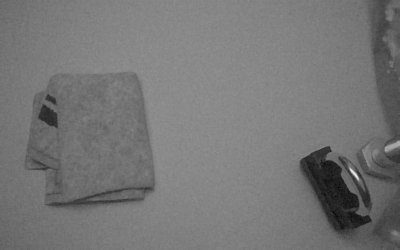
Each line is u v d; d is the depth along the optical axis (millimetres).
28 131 433
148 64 455
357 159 408
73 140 392
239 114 429
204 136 422
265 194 399
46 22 478
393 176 385
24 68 459
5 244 395
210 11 475
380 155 373
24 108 442
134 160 392
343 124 421
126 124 398
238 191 401
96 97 407
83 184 383
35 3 487
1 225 401
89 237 393
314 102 430
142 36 468
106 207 401
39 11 484
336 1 471
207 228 390
